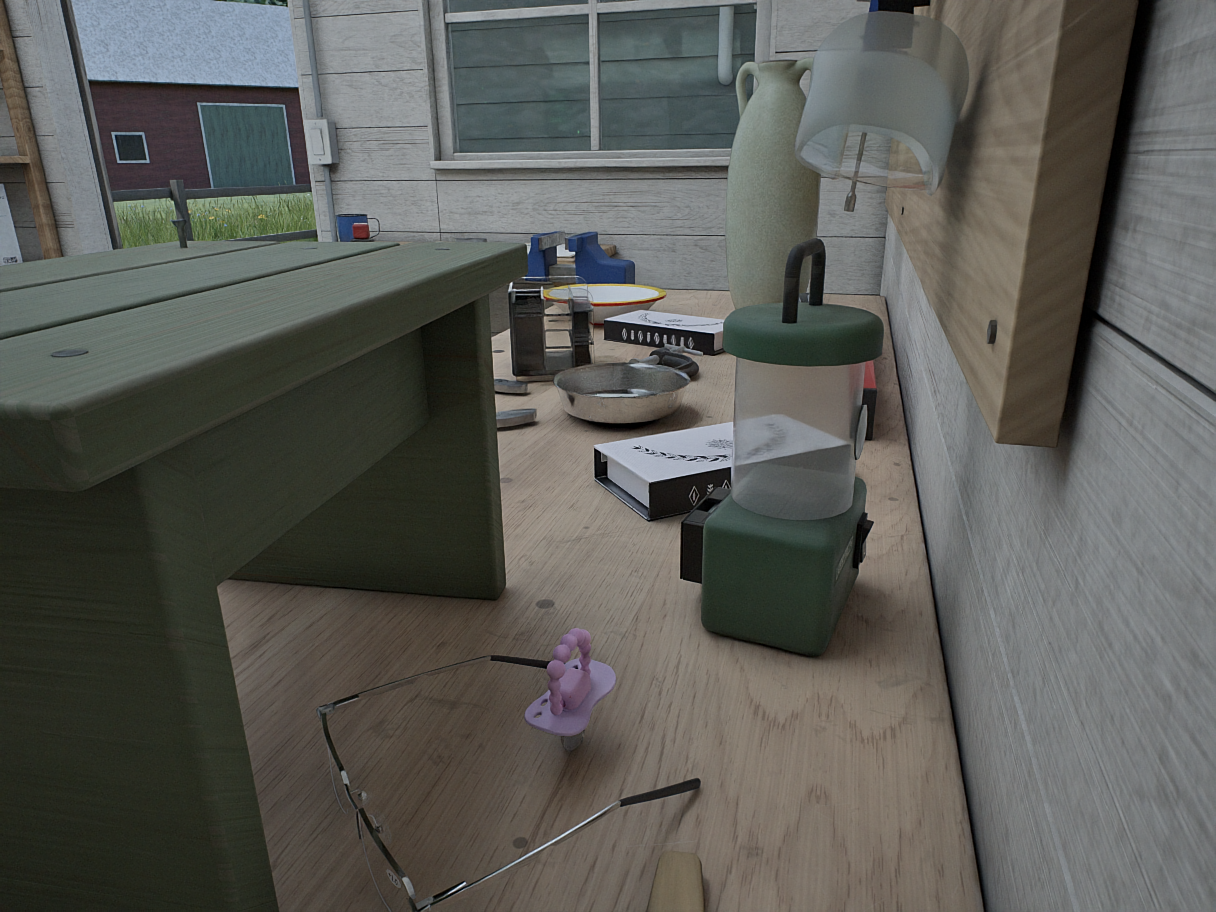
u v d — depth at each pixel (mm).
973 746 371
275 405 333
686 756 389
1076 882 218
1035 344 248
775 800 362
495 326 2373
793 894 316
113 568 225
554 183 2190
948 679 458
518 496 694
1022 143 258
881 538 608
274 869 330
